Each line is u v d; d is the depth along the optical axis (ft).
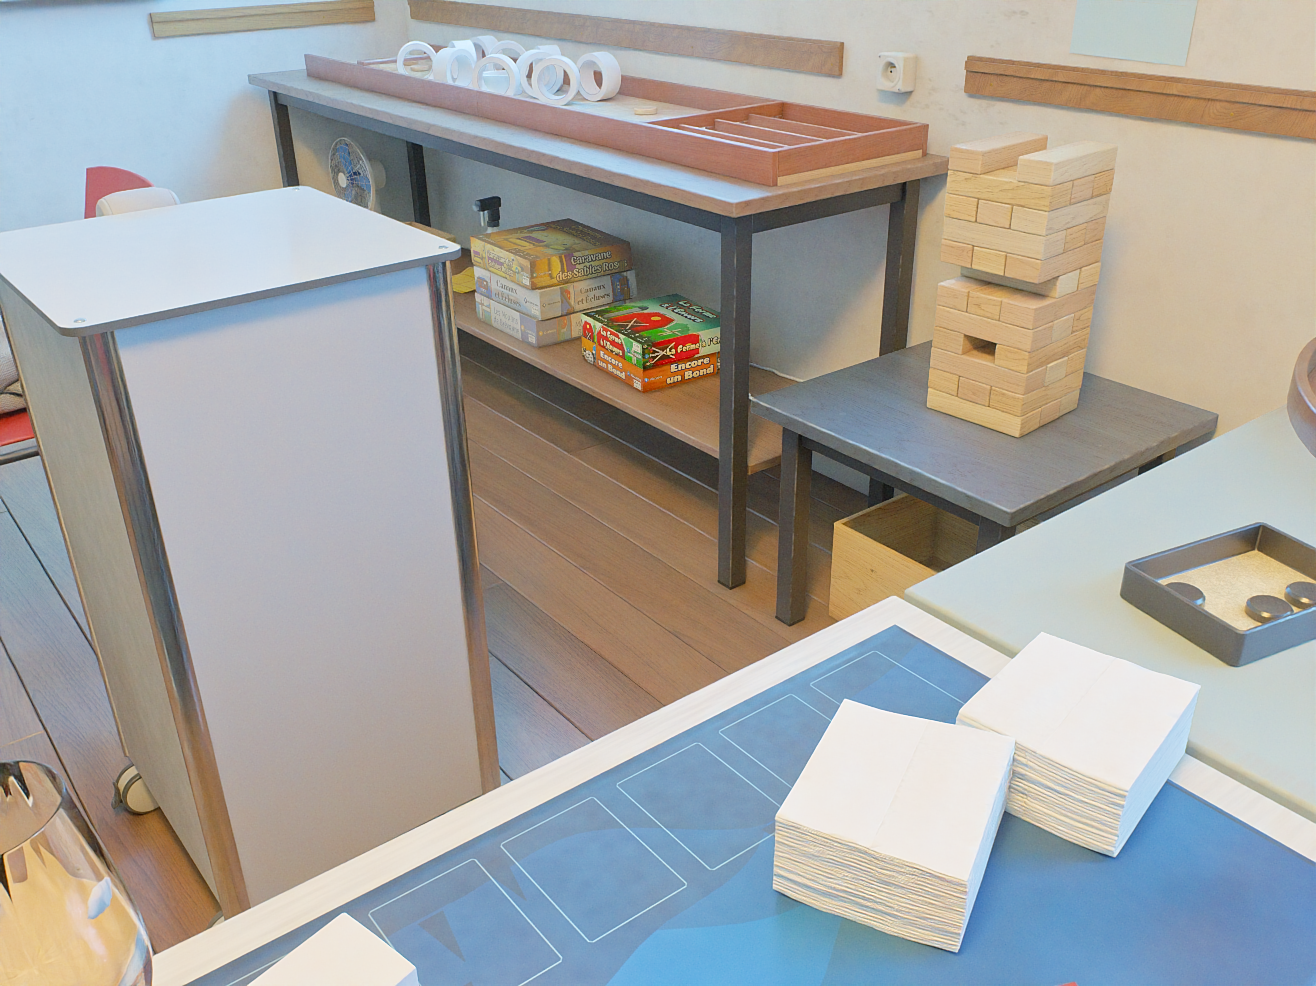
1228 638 2.680
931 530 7.695
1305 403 3.777
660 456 9.512
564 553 8.129
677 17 8.993
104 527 4.434
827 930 2.024
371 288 4.260
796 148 6.643
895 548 7.516
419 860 2.197
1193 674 2.676
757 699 2.610
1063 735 2.212
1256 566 3.059
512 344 9.430
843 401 6.630
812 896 2.062
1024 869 2.143
